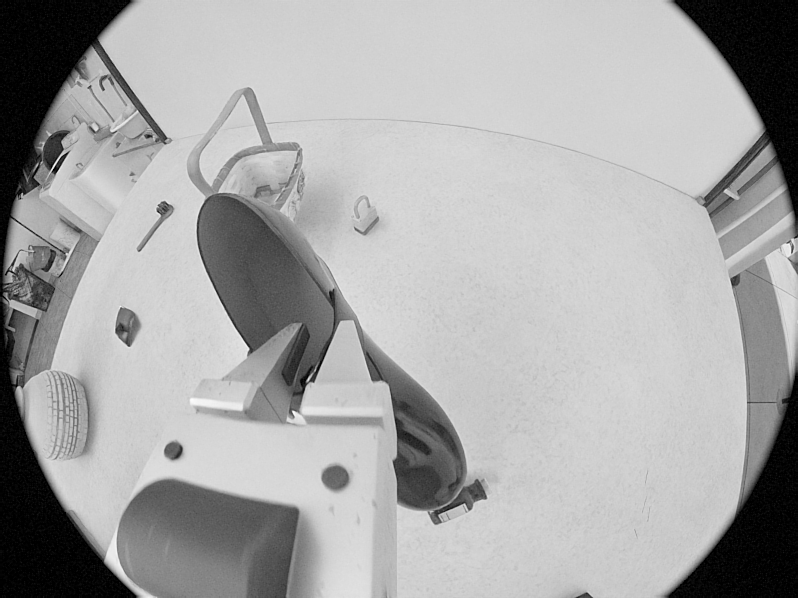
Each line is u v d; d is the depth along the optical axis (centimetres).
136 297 44.5
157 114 58.0
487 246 42.9
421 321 38.9
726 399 27.9
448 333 38.0
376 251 43.8
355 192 49.1
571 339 36.2
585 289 38.9
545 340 36.5
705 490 22.5
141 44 33.3
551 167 49.6
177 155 64.5
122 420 34.1
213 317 41.3
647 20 19.7
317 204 48.7
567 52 32.3
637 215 44.2
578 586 21.1
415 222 45.5
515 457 30.8
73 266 178.0
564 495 27.8
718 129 27.9
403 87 49.2
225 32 36.3
